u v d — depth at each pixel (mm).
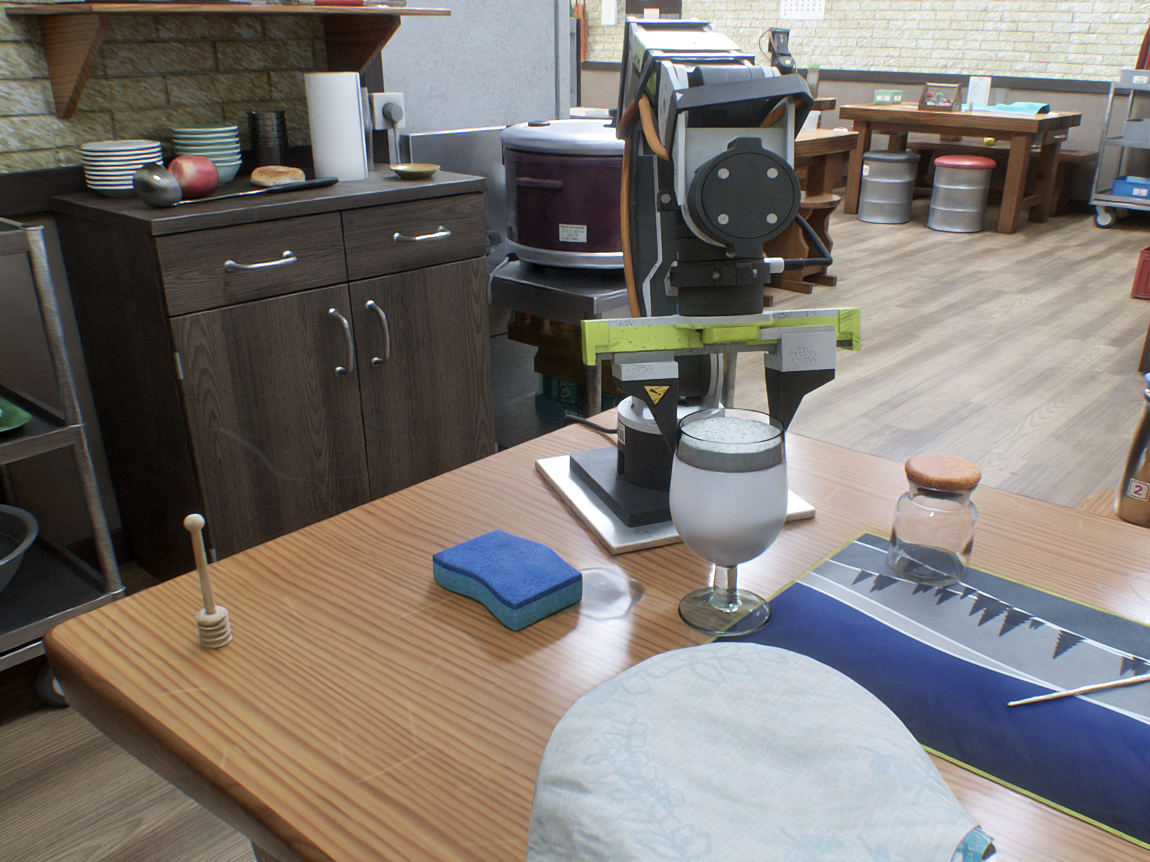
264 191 1793
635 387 657
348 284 1881
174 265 1616
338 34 2101
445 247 2026
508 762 582
